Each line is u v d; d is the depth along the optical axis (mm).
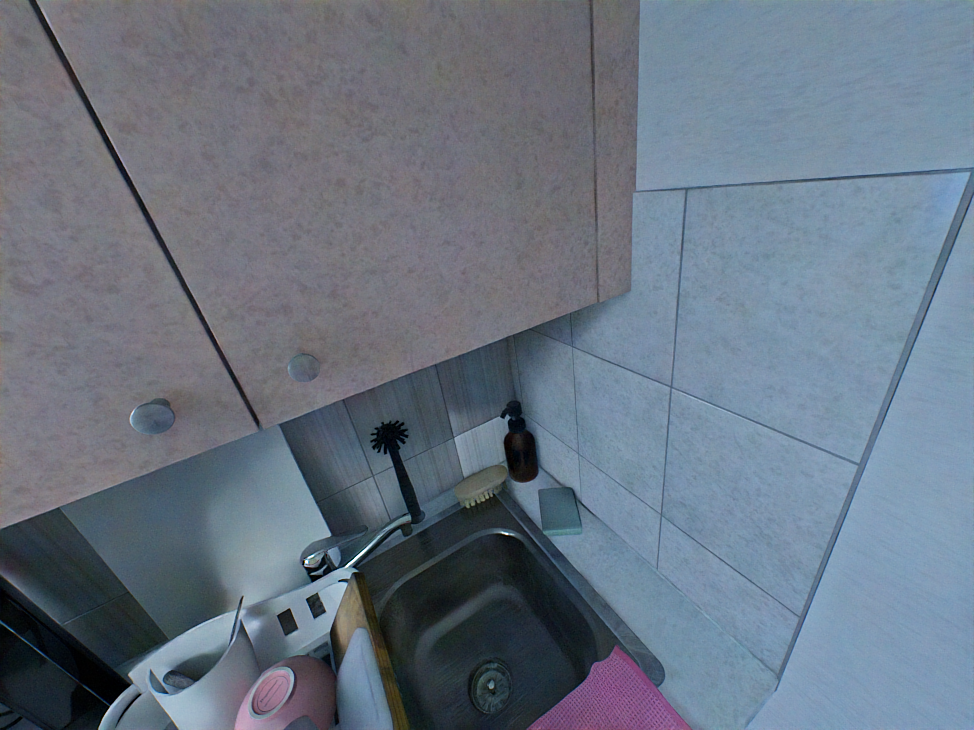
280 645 626
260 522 701
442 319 378
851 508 371
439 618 804
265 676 542
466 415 889
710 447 484
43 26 203
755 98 323
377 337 350
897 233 274
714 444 477
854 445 345
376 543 732
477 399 890
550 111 364
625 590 659
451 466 917
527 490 899
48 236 228
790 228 328
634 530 698
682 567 616
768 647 518
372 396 753
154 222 249
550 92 358
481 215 363
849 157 286
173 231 255
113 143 228
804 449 384
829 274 316
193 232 260
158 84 230
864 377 321
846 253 302
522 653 737
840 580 406
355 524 832
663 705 511
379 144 300
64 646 531
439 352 389
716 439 472
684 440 517
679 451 532
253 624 617
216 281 276
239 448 653
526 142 362
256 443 661
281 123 265
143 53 223
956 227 251
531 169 374
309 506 727
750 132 334
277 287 296
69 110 216
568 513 791
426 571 765
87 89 216
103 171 230
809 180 307
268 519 707
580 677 677
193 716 527
